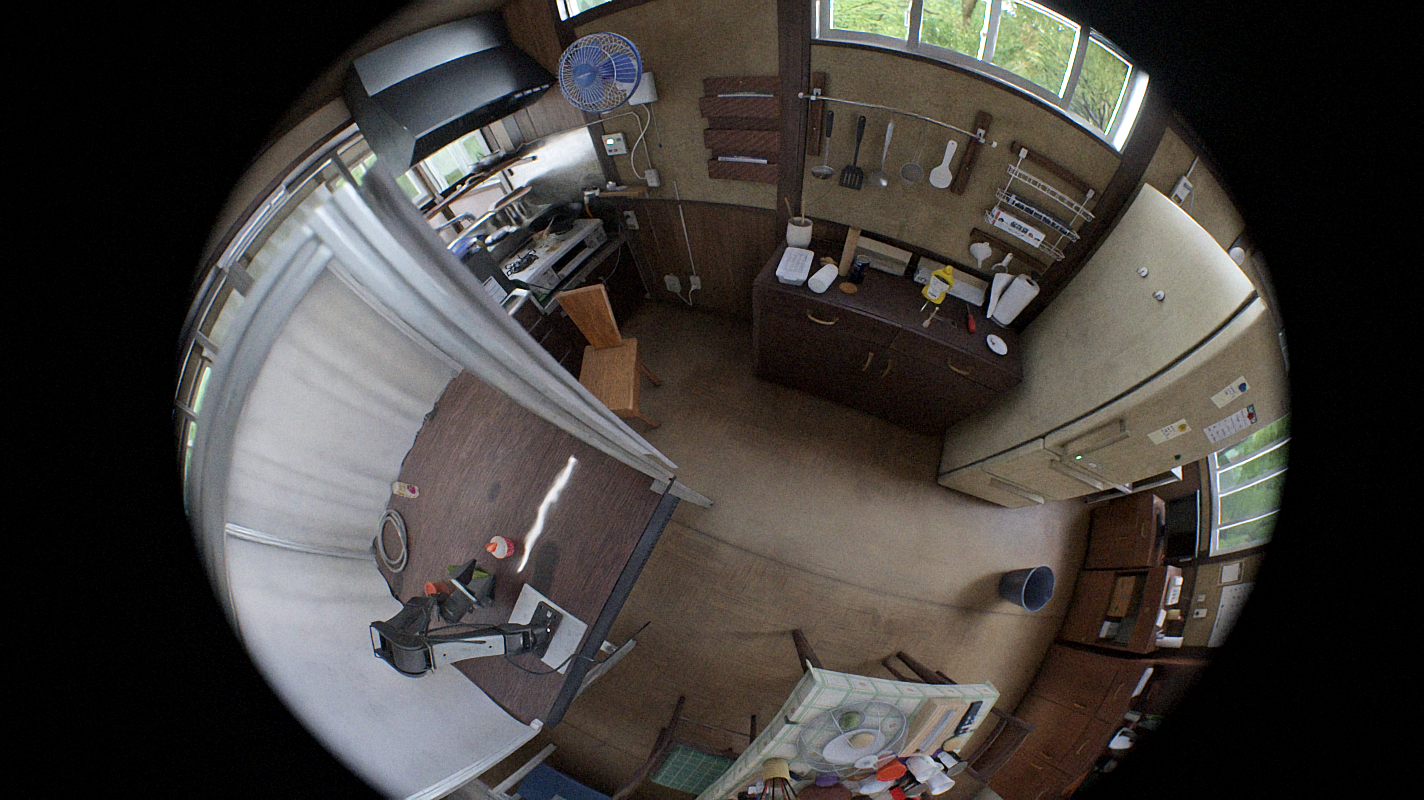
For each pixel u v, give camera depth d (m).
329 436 0.430
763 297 1.130
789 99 0.613
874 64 0.375
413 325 0.113
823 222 1.109
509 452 0.759
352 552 0.468
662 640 1.219
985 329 0.951
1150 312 0.275
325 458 0.416
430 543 0.626
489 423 0.806
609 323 1.323
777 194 1.058
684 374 1.900
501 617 0.540
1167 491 0.604
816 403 1.763
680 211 1.319
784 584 1.337
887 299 1.023
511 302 1.173
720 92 0.638
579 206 1.357
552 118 0.814
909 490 1.497
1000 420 1.052
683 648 1.196
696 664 1.150
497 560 0.617
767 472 1.605
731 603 1.307
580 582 0.599
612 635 1.227
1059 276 0.704
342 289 0.361
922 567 1.298
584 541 0.646
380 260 0.077
